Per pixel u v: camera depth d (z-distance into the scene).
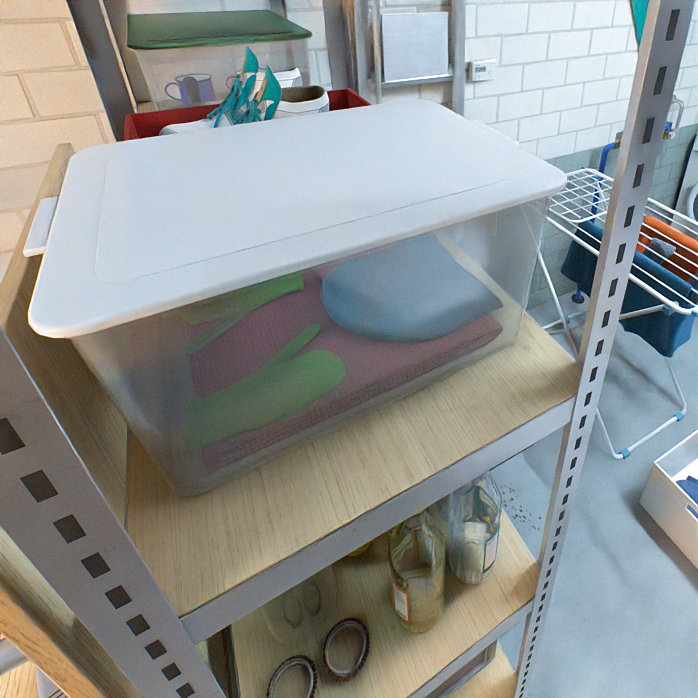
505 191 0.419
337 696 0.611
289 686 0.618
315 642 0.657
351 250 0.338
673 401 2.227
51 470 0.224
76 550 0.250
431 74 1.689
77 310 0.271
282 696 0.609
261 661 0.638
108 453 0.489
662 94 0.345
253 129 0.535
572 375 0.512
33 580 0.299
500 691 0.945
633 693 1.346
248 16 1.195
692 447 1.854
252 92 0.776
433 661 0.643
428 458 0.424
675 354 2.489
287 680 0.623
